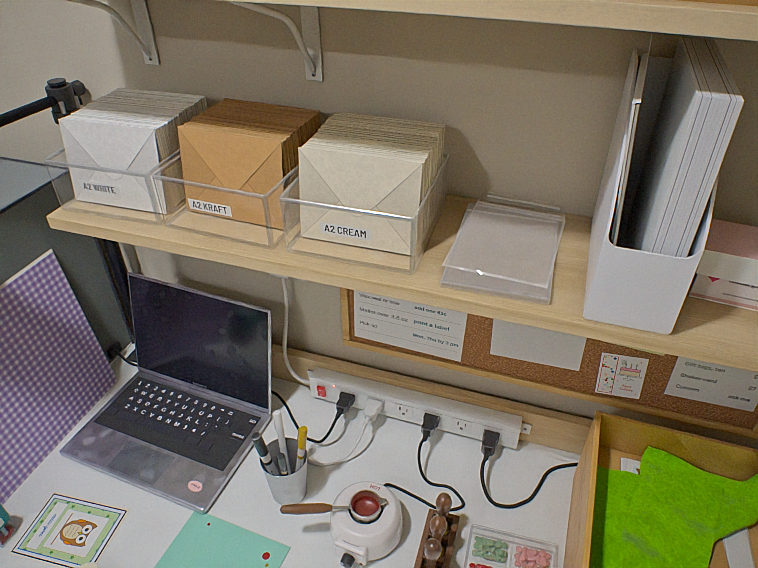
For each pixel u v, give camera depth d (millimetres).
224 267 1041
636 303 563
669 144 532
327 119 728
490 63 687
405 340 986
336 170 659
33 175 953
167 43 811
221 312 991
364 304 968
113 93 820
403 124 715
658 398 886
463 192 799
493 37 669
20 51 903
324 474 957
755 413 843
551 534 870
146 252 1087
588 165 721
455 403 996
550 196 761
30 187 919
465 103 725
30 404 943
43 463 974
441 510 819
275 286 1027
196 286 1097
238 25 761
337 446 1002
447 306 634
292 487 877
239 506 911
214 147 709
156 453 972
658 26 415
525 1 434
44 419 972
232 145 698
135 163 737
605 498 805
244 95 821
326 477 953
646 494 794
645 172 649
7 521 853
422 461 977
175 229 737
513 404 977
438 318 934
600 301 575
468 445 1002
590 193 741
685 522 755
